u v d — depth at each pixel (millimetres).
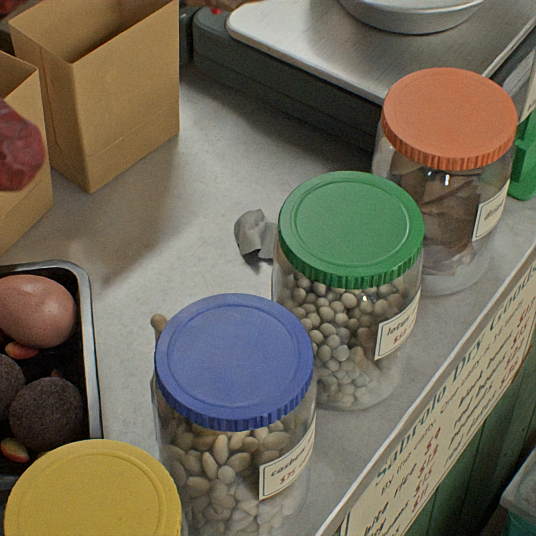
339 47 1181
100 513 768
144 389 1037
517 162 1172
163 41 1133
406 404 1030
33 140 293
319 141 1233
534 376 1561
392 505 1174
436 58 1172
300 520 959
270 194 1185
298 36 1191
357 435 1009
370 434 1010
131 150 1192
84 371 985
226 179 1198
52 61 1072
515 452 1729
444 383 1123
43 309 1012
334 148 1227
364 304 993
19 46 1100
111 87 1112
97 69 1083
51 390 963
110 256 1133
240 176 1200
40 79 1109
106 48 1076
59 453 796
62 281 1063
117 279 1115
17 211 1119
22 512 768
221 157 1217
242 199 1180
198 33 1240
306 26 1201
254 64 1219
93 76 1084
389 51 1178
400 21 1163
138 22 1184
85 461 793
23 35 1082
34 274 1054
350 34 1194
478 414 1341
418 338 1074
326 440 1006
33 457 991
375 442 1005
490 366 1274
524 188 1184
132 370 1050
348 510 989
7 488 915
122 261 1129
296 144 1230
